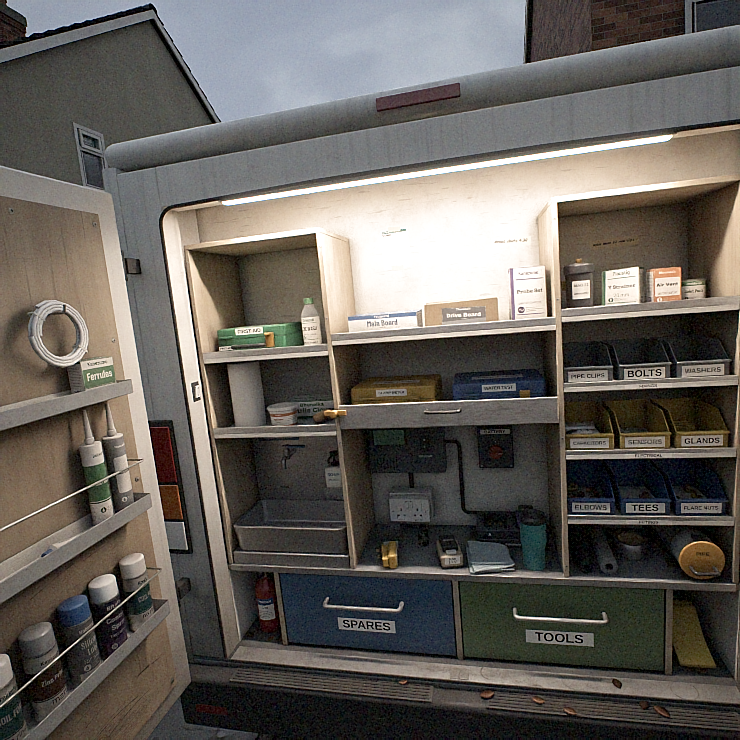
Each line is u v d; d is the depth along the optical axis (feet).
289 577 5.480
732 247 4.123
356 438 5.628
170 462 5.164
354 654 5.398
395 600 5.229
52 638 3.327
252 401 5.479
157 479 5.238
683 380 4.250
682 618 5.119
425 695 4.816
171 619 4.897
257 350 5.114
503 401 4.604
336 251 5.257
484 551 5.242
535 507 5.818
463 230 5.489
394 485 6.175
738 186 3.966
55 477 3.669
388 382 5.361
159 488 5.251
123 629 3.944
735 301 4.062
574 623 4.664
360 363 5.998
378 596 5.267
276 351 5.067
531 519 4.848
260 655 5.506
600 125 3.818
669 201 4.762
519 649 5.003
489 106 4.135
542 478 5.743
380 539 5.597
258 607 5.869
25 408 3.184
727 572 4.531
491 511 5.873
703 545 4.429
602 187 5.106
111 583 3.857
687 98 3.658
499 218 5.383
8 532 3.290
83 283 4.021
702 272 4.719
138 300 5.000
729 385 4.314
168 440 5.125
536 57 30.601
